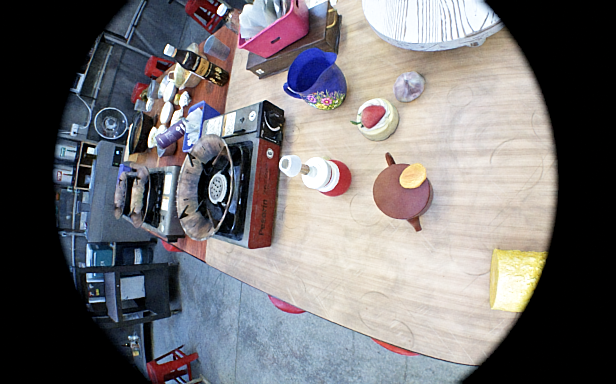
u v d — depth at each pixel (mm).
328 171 382
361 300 416
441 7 312
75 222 2396
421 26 330
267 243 547
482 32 276
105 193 2263
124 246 2919
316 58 450
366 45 485
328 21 489
